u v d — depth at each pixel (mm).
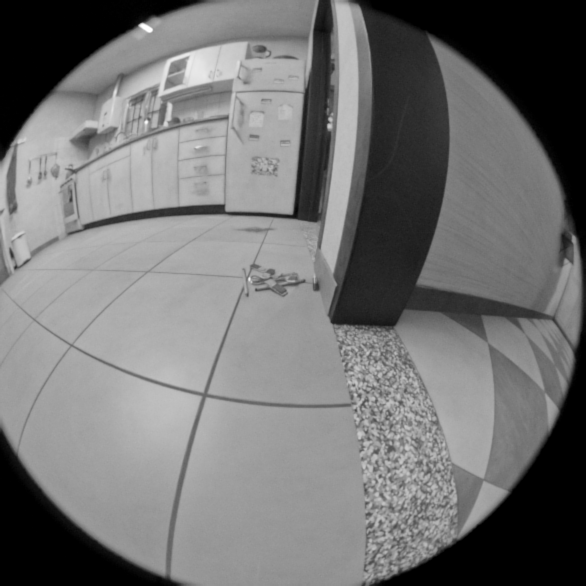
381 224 237
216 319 336
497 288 346
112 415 143
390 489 98
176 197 1330
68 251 738
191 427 166
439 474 88
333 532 64
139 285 417
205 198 1346
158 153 1078
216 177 1247
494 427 98
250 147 1071
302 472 133
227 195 1290
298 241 828
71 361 181
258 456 148
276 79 706
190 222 1162
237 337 303
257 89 769
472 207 240
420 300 391
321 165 1113
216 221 1179
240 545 51
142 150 1033
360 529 61
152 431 147
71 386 145
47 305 274
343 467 135
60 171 846
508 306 374
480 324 359
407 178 191
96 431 113
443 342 303
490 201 210
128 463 100
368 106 144
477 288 359
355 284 298
